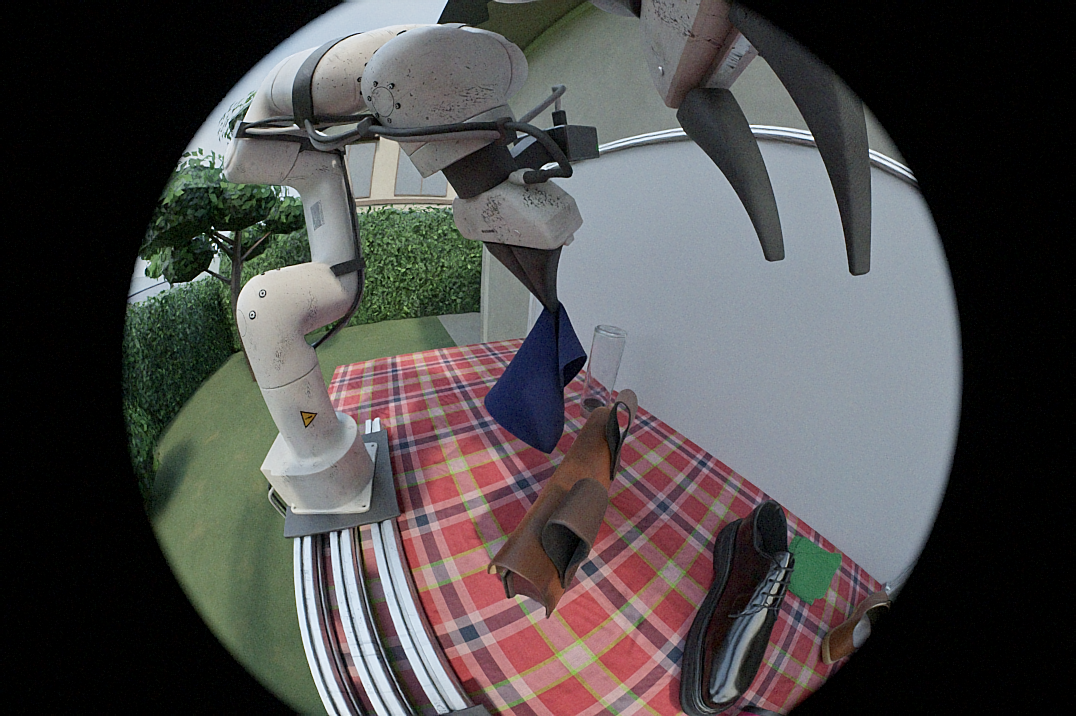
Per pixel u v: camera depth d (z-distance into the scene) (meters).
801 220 0.188
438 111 0.071
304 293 0.154
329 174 0.155
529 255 0.174
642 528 0.281
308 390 0.174
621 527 0.284
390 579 0.161
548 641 0.147
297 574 0.112
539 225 0.131
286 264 2.023
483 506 0.300
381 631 0.117
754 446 0.337
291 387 0.154
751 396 0.339
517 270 0.217
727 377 0.378
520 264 0.210
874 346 0.124
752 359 0.330
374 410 0.447
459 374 0.634
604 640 0.146
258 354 0.120
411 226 2.972
